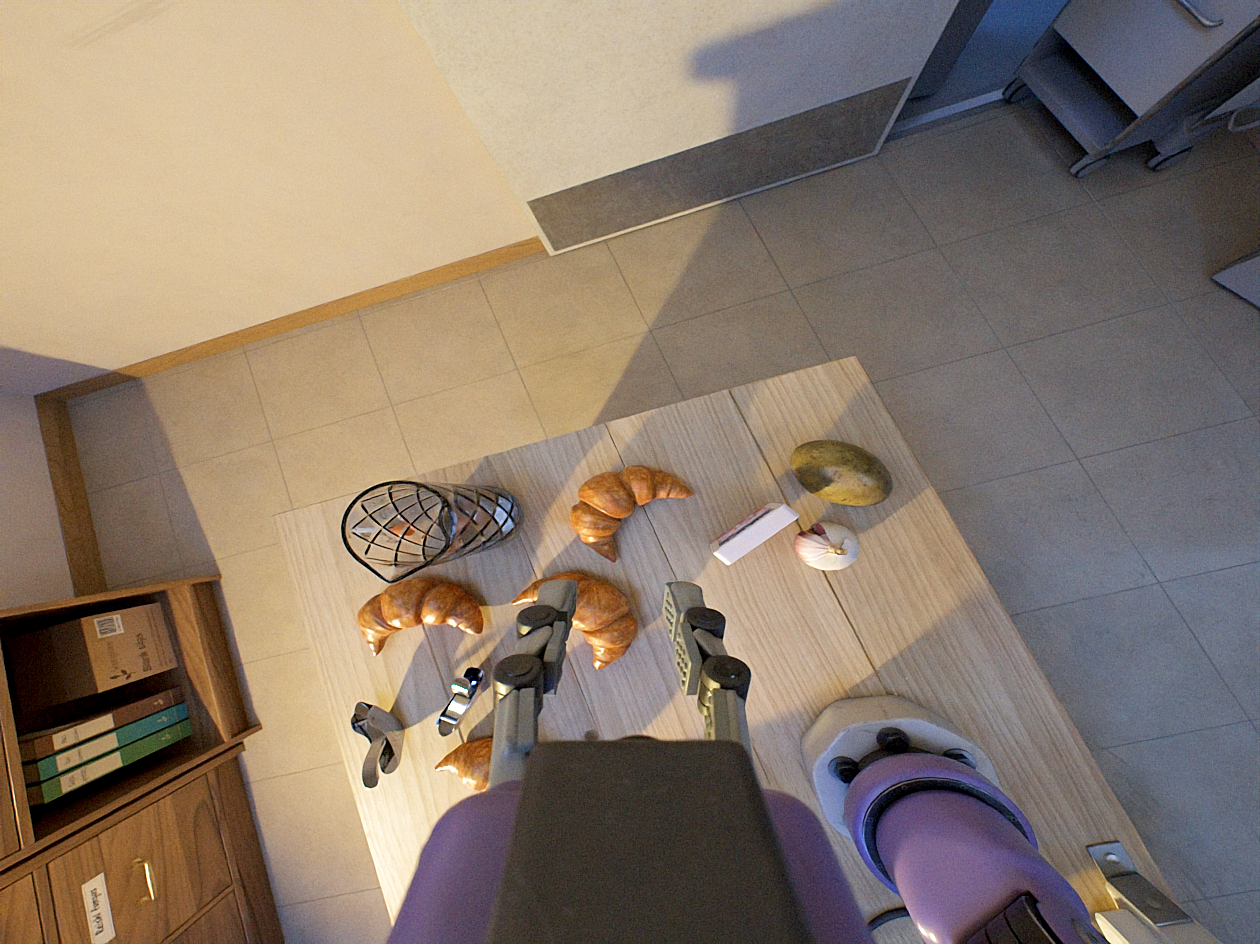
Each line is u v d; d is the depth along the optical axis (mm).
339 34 766
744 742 100
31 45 682
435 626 483
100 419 1615
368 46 794
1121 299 1245
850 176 1391
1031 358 1253
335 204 1104
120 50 714
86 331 1322
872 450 452
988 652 415
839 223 1375
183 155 898
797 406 467
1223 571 1128
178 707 1289
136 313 1301
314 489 1472
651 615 457
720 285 1395
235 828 1298
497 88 885
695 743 65
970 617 421
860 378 463
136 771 1217
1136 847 381
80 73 730
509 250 1437
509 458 498
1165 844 1068
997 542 1201
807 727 425
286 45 763
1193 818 1068
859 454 390
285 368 1548
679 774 60
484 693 467
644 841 51
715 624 141
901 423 1273
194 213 1031
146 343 1445
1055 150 1325
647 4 805
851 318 1331
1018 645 413
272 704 1389
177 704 1304
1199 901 1045
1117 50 1062
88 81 743
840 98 1127
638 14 818
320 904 1289
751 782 59
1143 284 1243
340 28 758
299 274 1312
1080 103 1216
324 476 1474
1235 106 1001
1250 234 1227
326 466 1478
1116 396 1213
